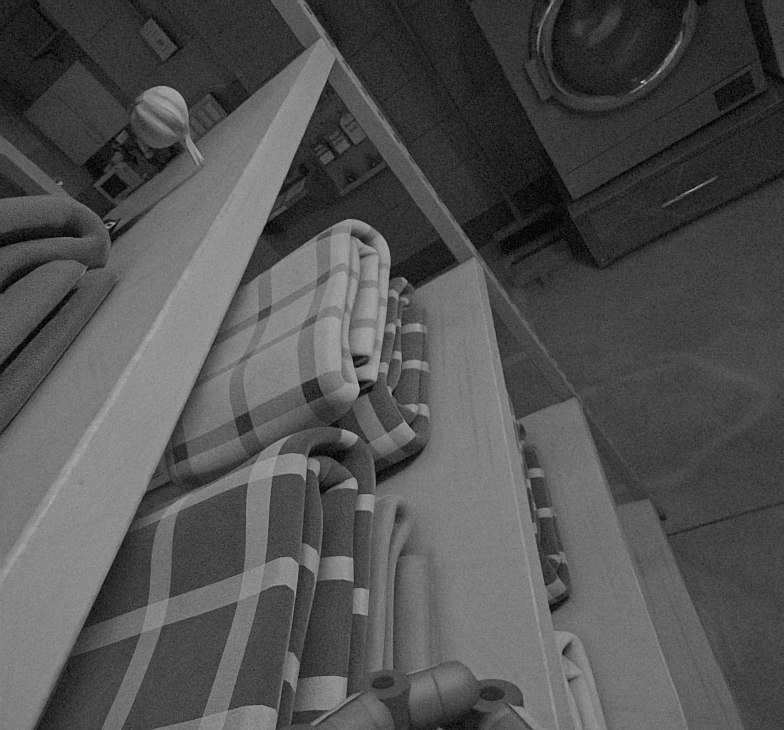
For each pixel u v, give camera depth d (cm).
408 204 266.8
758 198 190.4
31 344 32.3
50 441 22.7
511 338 217.3
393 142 82.7
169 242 38.5
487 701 17.9
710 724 99.8
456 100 238.0
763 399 143.0
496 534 54.8
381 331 71.9
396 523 58.9
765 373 147.3
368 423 66.1
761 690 107.1
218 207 36.4
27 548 17.5
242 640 38.1
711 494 134.8
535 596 48.7
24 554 17.3
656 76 172.9
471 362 75.0
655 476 145.7
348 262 73.7
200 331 28.3
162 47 225.4
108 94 556.0
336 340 62.9
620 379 173.0
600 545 89.6
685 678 105.8
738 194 193.1
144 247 43.7
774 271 167.0
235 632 39.1
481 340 77.0
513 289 238.3
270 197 41.4
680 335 171.0
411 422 70.9
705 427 146.8
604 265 211.2
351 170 256.7
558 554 89.3
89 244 39.4
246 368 68.5
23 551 17.4
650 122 185.4
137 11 220.1
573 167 194.8
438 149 250.6
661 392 161.4
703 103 182.0
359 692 17.1
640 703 73.3
